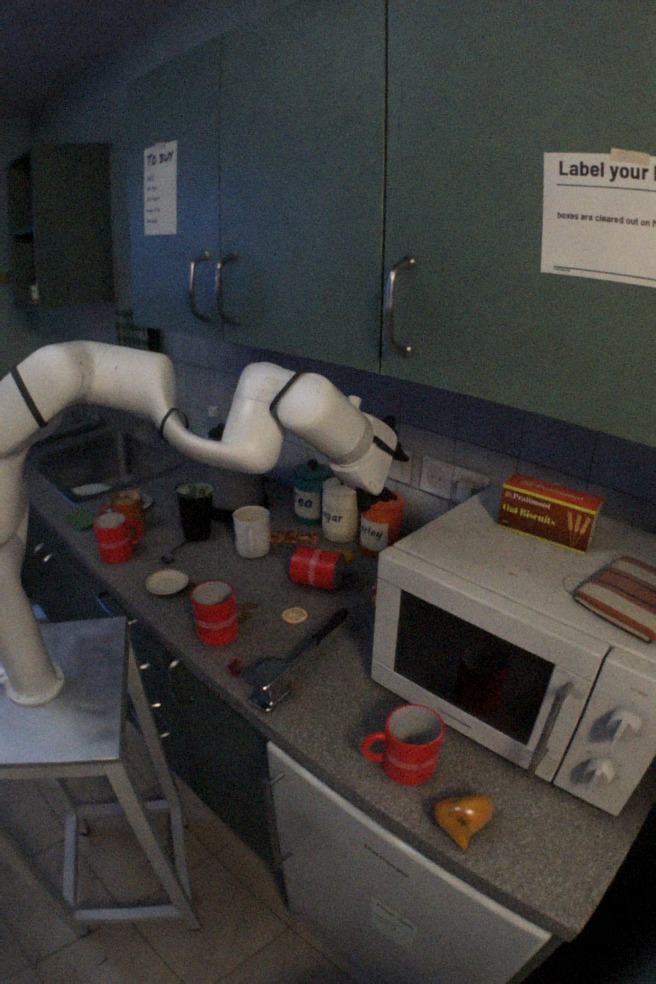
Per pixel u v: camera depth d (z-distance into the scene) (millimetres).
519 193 590
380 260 766
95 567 1218
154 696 1363
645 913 905
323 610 1105
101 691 949
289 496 1565
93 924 1147
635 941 807
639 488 914
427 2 551
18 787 1542
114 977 1009
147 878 1317
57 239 1771
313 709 865
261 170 864
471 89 573
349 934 982
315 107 741
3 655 852
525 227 602
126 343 1957
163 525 1404
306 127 767
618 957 836
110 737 851
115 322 2103
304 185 813
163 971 1051
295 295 907
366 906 855
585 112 494
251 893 1308
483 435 1119
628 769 599
